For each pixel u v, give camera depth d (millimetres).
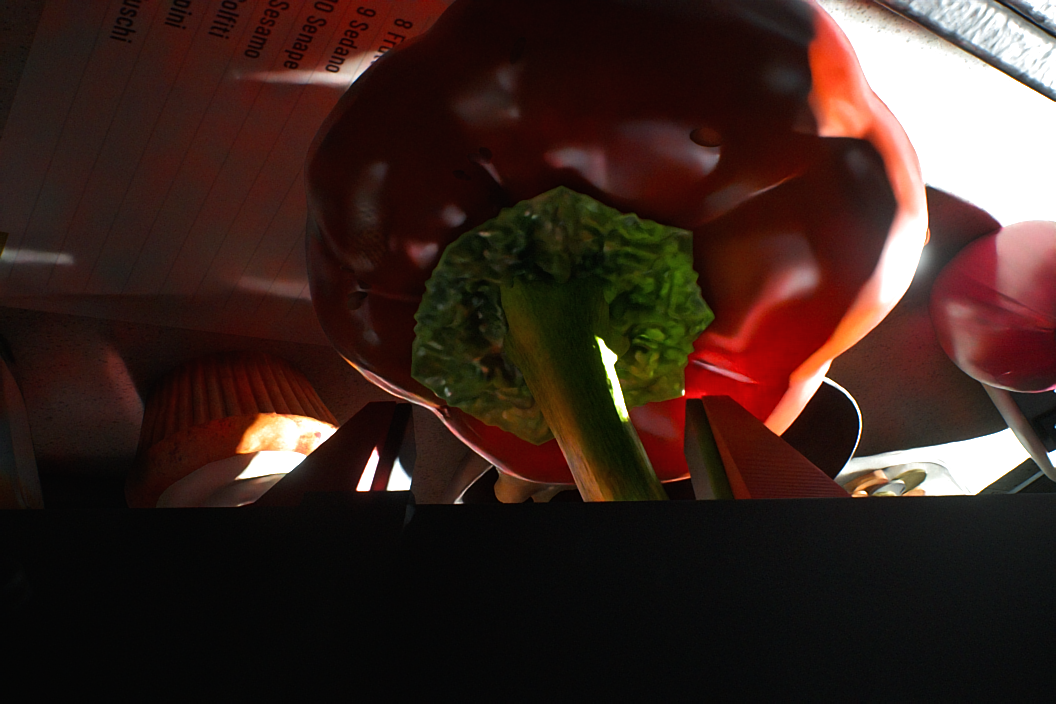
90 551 70
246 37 270
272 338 364
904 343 493
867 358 494
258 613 62
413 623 62
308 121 296
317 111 294
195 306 342
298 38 274
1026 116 385
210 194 307
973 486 662
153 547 71
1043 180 420
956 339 423
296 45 276
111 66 265
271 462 331
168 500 329
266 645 59
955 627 60
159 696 57
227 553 70
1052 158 410
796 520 72
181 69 272
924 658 58
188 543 71
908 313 472
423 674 58
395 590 65
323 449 123
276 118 292
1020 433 542
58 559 69
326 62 283
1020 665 57
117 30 258
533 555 69
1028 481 3240
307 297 353
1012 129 389
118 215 303
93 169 288
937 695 55
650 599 64
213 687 57
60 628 63
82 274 317
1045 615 61
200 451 326
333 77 287
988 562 66
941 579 65
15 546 71
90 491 390
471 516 73
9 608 64
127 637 62
